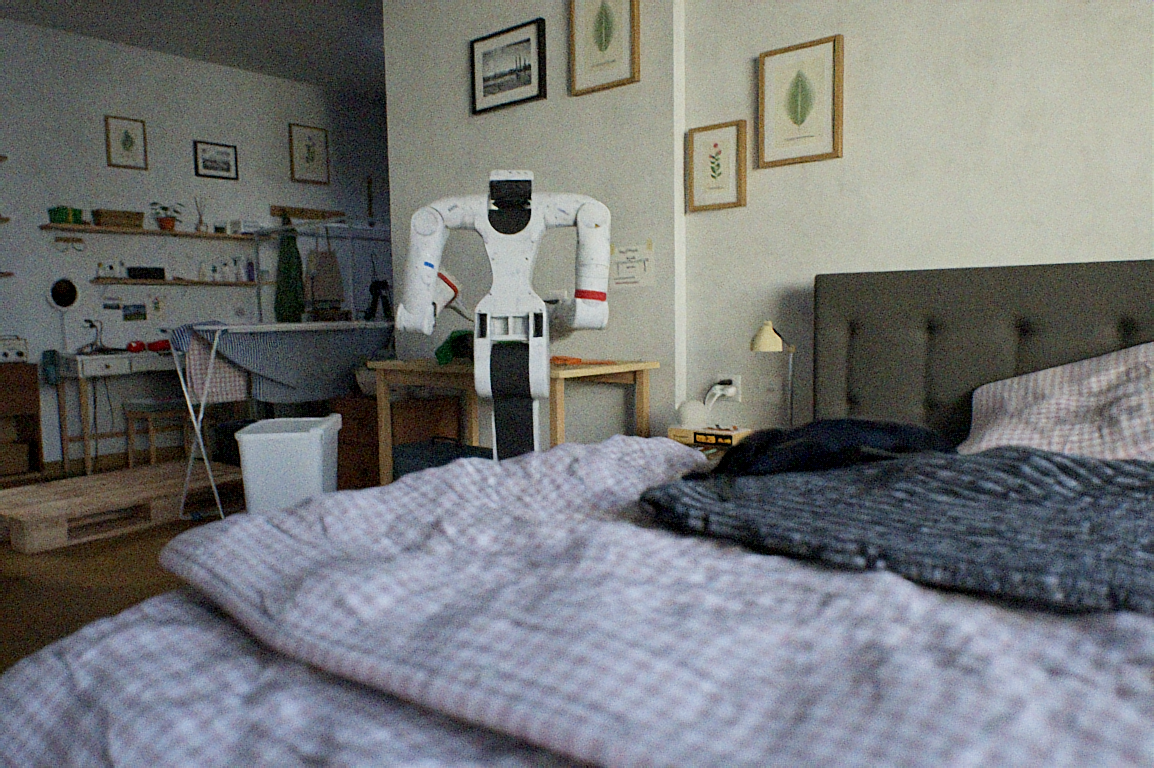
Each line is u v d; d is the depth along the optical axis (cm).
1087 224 213.0
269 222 593.9
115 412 540.4
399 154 384.4
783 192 267.3
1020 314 207.6
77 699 77.5
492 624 67.1
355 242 670.9
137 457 550.2
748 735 54.0
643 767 52.1
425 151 372.1
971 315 215.0
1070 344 200.7
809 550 82.0
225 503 420.1
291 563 89.0
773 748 52.2
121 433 536.6
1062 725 50.0
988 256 228.9
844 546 78.9
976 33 226.6
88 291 525.1
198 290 577.3
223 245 589.2
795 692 58.1
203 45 539.0
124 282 525.9
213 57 564.3
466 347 297.5
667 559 83.4
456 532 95.9
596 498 110.6
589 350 317.9
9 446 462.4
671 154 286.6
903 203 242.9
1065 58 213.4
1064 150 215.1
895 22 240.4
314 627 72.9
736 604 73.1
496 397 230.4
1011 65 221.6
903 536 81.0
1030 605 75.2
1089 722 49.7
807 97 257.4
